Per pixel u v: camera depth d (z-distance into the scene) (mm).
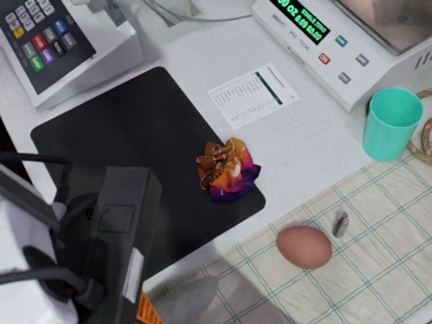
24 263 217
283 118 837
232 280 696
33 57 902
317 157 792
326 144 804
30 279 210
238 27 959
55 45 892
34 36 923
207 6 997
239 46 932
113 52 862
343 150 795
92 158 819
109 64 877
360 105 811
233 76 895
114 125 852
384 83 799
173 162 803
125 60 892
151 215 292
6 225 225
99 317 249
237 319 667
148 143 827
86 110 874
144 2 1017
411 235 711
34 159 328
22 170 1876
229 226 737
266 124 833
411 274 681
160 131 838
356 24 819
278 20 893
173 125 843
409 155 780
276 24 894
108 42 864
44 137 850
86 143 836
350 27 817
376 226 722
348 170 775
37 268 223
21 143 851
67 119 867
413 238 708
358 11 804
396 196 745
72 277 223
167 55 934
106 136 841
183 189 776
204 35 955
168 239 733
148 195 287
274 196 761
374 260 696
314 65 840
